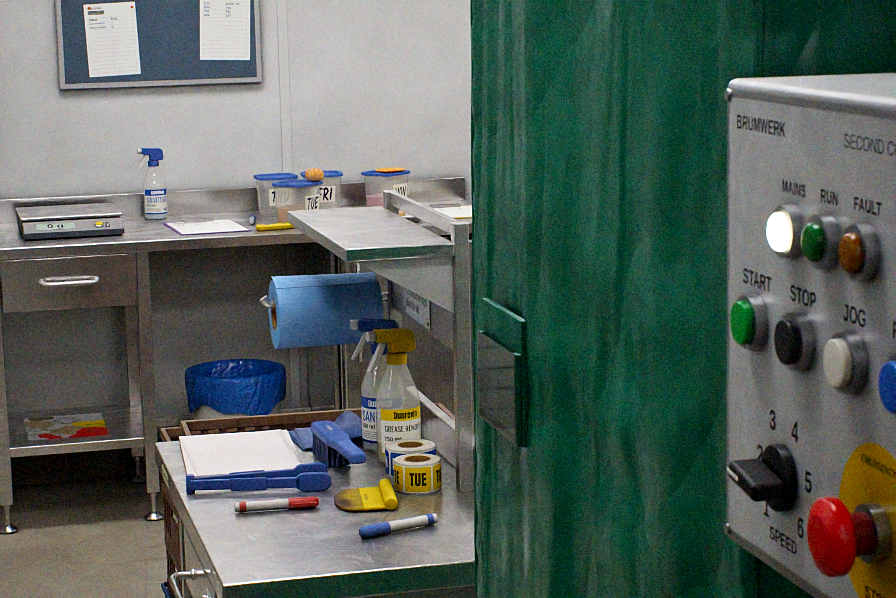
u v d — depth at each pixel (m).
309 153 6.785
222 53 6.632
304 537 3.009
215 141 6.697
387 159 6.857
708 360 1.319
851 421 1.012
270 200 6.542
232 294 6.793
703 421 1.332
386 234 3.285
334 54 6.754
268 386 6.362
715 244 1.294
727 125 1.150
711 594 1.339
